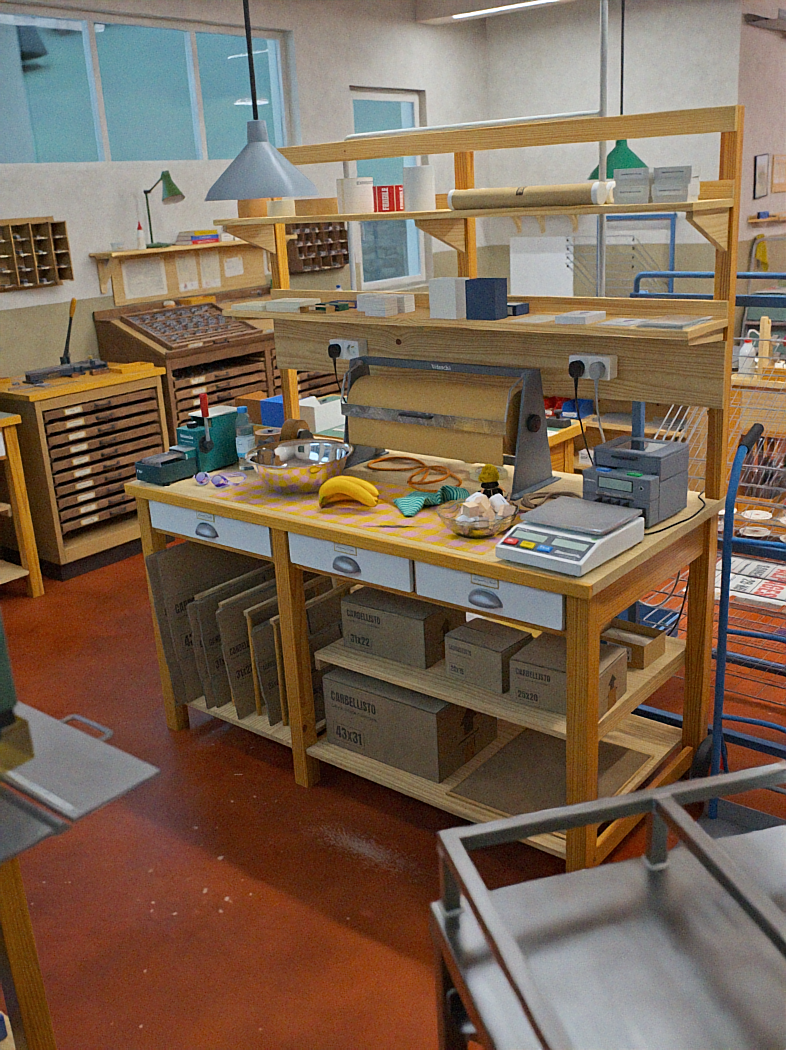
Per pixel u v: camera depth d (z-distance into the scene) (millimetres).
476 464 3313
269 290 6521
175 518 3228
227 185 2797
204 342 5447
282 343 3705
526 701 2708
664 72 7109
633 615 3229
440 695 2806
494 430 2915
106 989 2407
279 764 3326
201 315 5796
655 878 1525
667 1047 1227
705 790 1530
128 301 5723
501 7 6792
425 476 3177
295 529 2843
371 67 6958
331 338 3546
